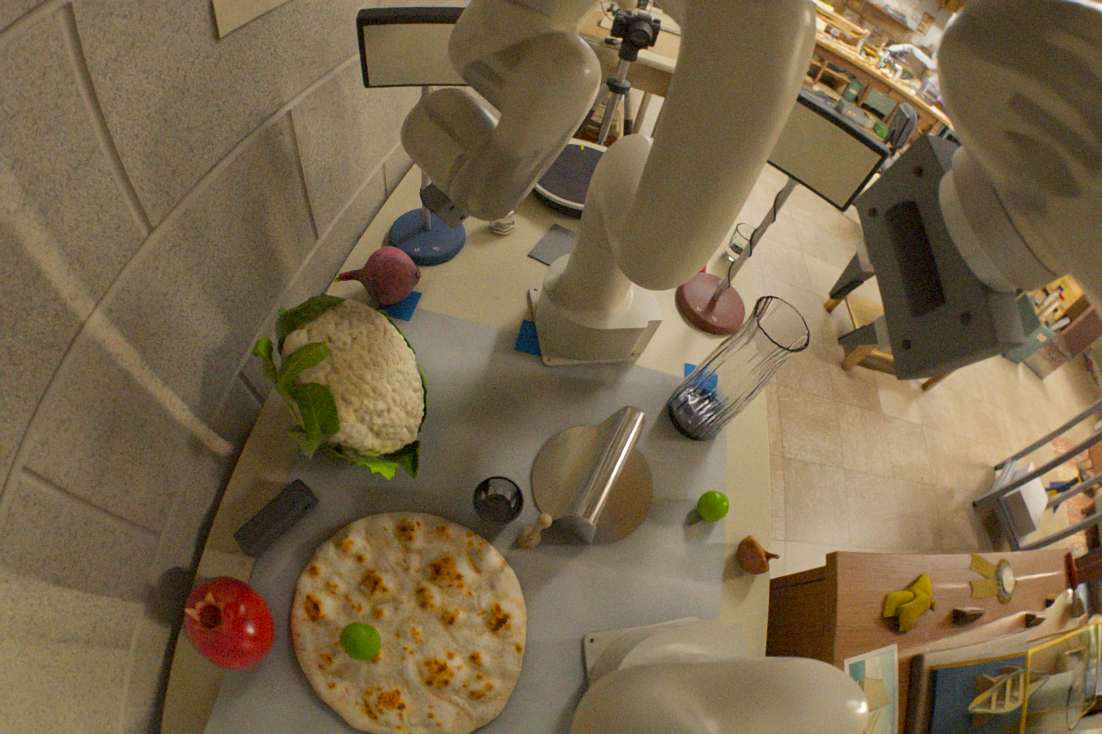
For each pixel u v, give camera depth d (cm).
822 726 14.3
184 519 32.7
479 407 51.2
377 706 29.7
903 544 132.0
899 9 372.1
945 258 16.9
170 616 28.8
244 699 26.8
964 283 15.7
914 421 168.3
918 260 18.1
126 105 16.9
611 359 58.2
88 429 19.8
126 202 20.5
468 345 55.5
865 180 39.8
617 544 45.5
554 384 55.0
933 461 157.8
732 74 19.8
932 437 165.7
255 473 40.6
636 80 139.6
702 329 65.4
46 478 15.2
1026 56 5.7
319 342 34.4
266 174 36.8
